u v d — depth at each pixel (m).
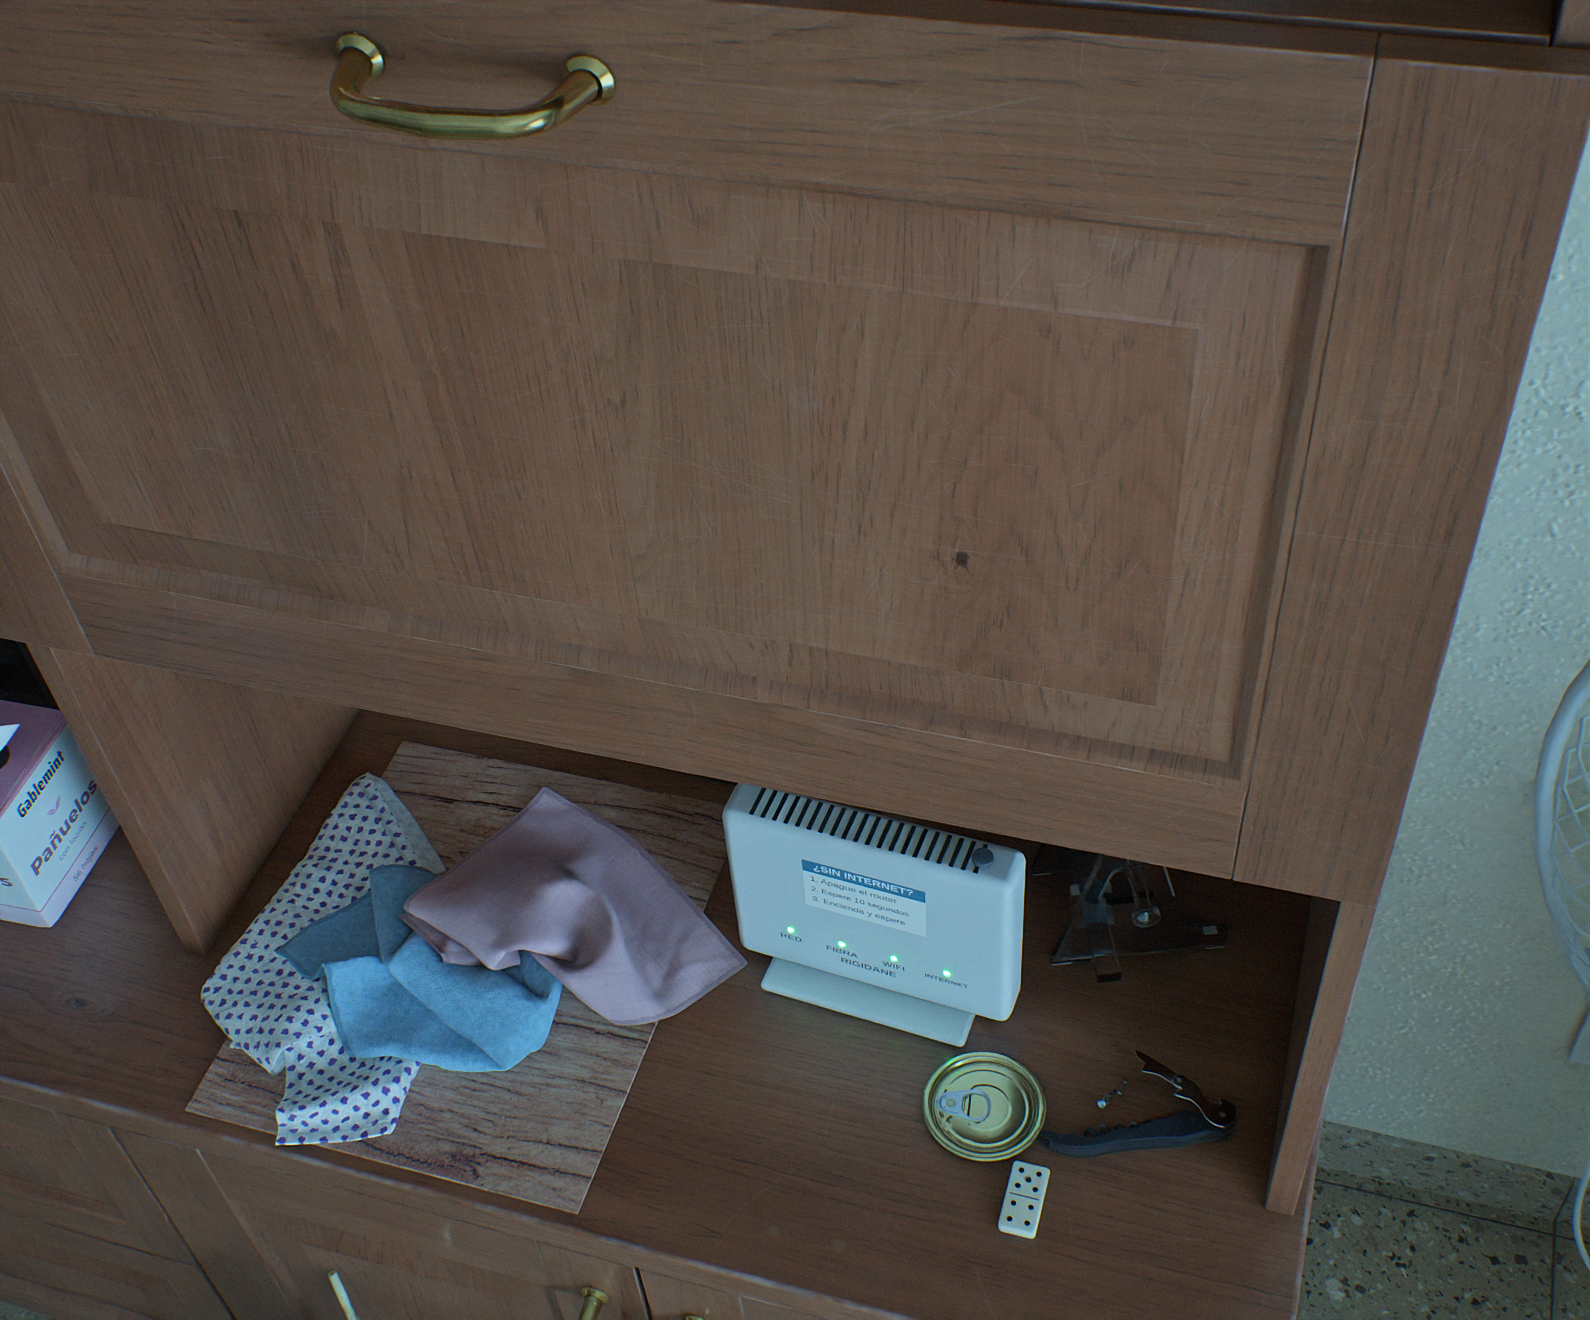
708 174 0.720
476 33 0.705
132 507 0.982
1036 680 0.869
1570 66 0.596
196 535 0.983
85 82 0.780
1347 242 0.658
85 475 0.974
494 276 0.790
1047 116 0.658
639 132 0.715
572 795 1.458
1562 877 0.787
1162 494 0.766
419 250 0.793
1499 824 1.408
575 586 0.920
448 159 0.762
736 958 1.343
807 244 0.734
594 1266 1.241
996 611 0.844
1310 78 0.619
